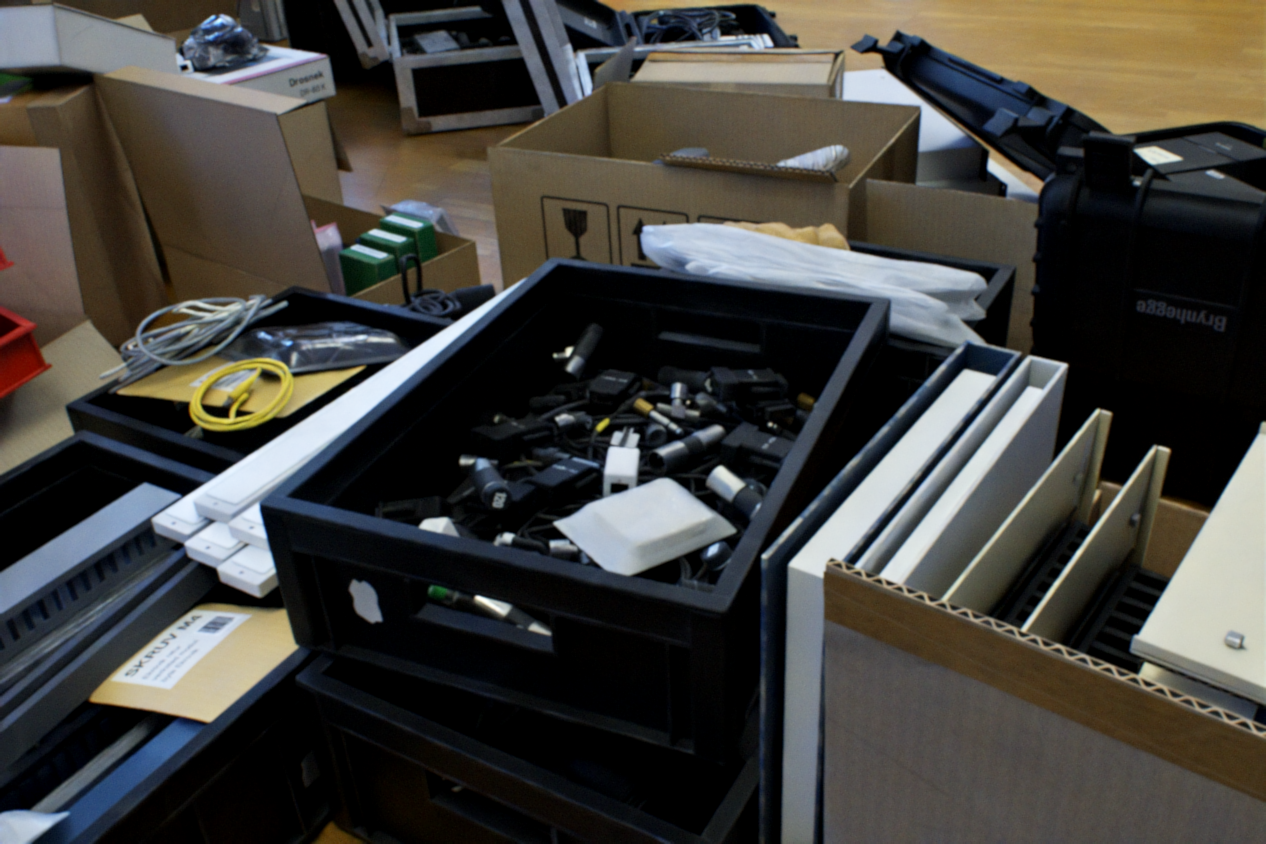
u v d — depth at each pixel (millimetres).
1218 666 412
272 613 815
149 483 976
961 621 369
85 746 846
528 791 648
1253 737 320
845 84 1846
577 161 1258
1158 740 342
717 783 768
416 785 728
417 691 830
